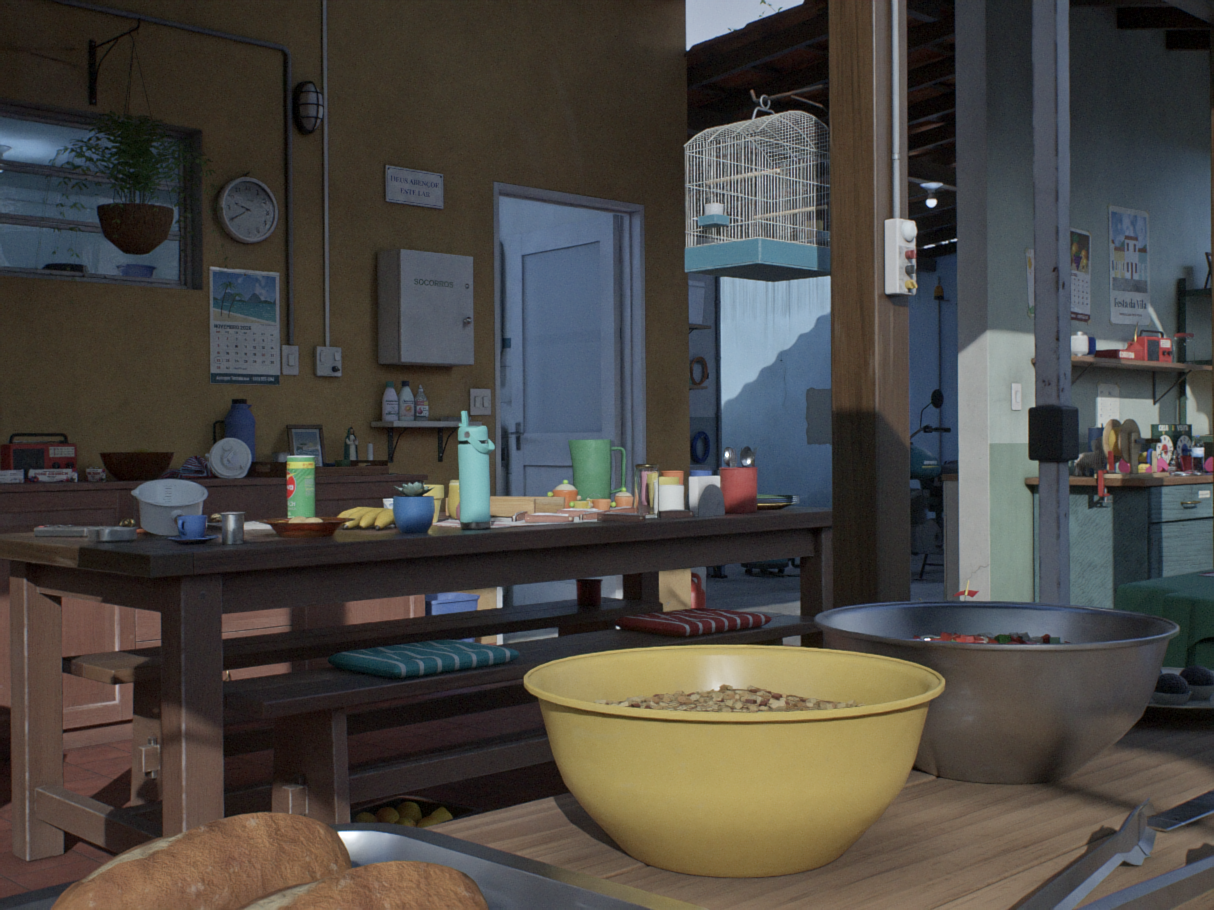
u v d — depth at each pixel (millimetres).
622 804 690
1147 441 6013
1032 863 725
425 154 6098
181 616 2795
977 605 1047
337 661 3270
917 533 9584
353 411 5839
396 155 5993
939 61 7473
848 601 3489
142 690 3581
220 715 2850
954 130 8648
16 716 3369
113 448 5124
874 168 3426
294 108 5635
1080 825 794
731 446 14289
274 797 3191
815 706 808
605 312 7136
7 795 3977
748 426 14129
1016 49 6210
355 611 5317
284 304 5616
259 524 3558
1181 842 757
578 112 6723
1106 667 842
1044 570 1597
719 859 690
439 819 3507
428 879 527
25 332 4905
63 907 547
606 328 7131
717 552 3942
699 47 7158
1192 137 7448
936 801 850
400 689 3102
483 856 665
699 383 10340
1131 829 720
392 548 3108
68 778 4175
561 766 729
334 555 3004
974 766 879
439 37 6153
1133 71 6983
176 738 2812
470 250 6268
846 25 3479
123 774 4221
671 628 3781
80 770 4278
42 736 3358
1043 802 845
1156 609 1936
